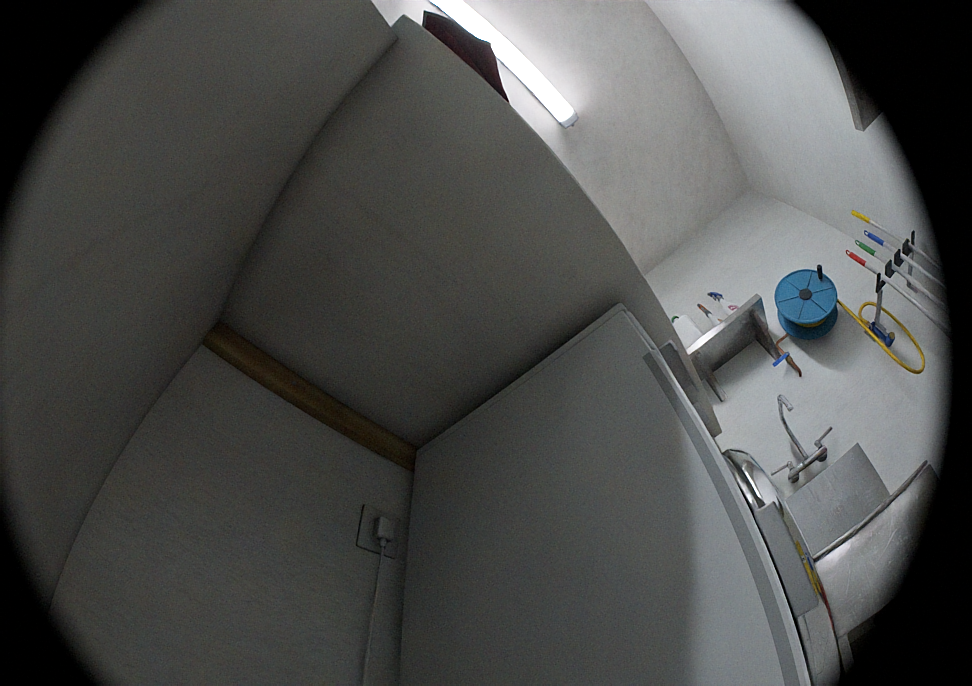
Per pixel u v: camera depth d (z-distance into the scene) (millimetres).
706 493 247
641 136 1575
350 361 582
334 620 396
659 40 1160
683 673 163
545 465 423
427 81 315
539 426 472
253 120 190
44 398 104
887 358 659
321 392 620
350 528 524
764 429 1075
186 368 445
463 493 511
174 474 348
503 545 394
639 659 198
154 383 332
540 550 351
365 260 466
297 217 417
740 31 687
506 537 398
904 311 609
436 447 647
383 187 401
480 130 357
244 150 214
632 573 257
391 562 538
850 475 661
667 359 447
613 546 290
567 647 252
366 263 469
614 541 292
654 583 236
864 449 651
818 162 871
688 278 1839
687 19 898
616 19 1121
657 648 194
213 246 296
